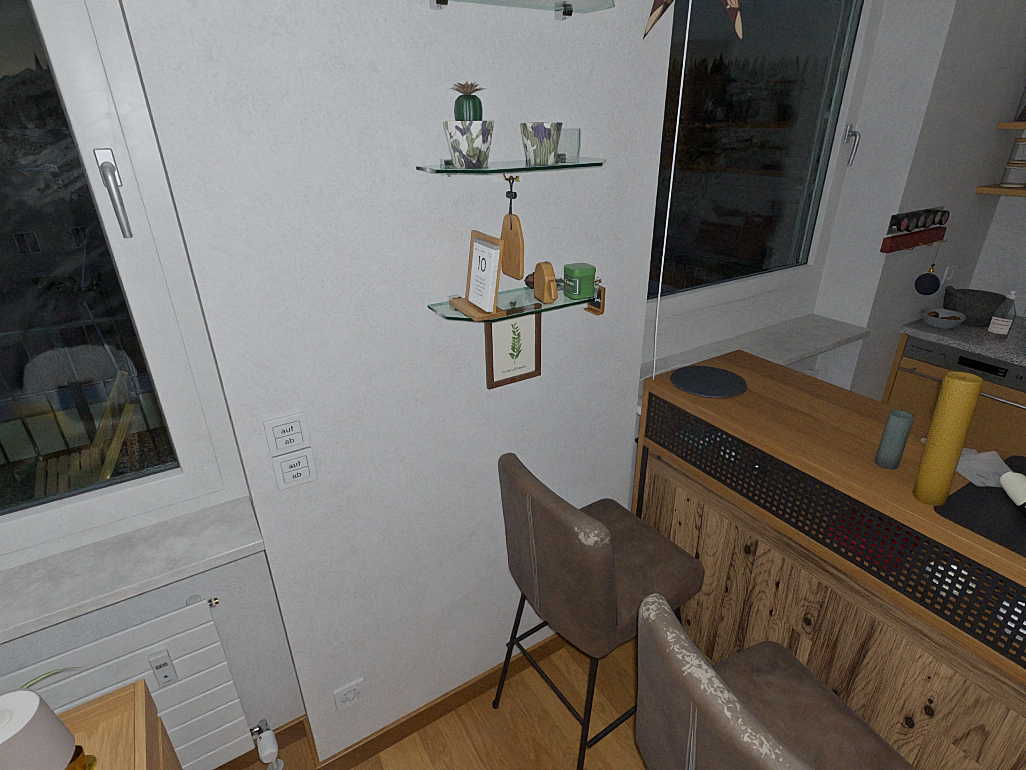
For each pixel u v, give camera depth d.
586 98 1.365
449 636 1.800
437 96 1.178
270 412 1.231
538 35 1.246
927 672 1.248
